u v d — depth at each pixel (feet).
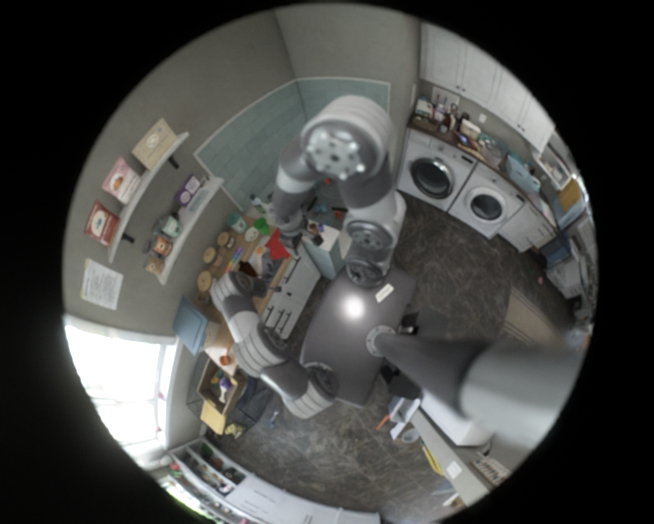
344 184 0.691
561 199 1.854
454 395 0.217
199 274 3.522
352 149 0.478
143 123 0.795
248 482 3.394
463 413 0.199
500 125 2.745
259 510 1.811
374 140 0.454
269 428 5.080
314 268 5.278
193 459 3.068
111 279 1.333
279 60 1.898
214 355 3.163
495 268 5.604
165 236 2.160
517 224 4.487
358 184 0.662
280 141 3.821
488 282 5.524
